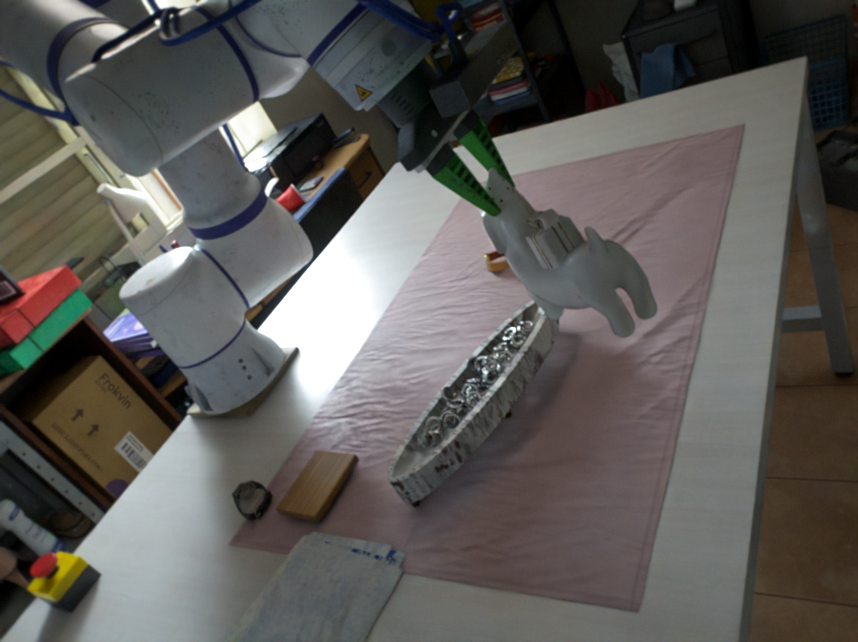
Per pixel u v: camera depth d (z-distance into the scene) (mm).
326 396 1276
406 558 896
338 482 1044
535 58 3327
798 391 1952
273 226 1333
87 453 1916
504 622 767
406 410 1136
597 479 860
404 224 1724
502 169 676
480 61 560
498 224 661
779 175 1189
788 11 3059
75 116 635
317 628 857
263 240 1317
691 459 824
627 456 867
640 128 1561
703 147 1372
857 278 2182
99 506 1988
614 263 560
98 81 586
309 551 966
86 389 1924
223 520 1126
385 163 3562
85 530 1857
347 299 1543
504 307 1243
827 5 2989
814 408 1887
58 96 685
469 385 1006
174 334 1281
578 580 765
